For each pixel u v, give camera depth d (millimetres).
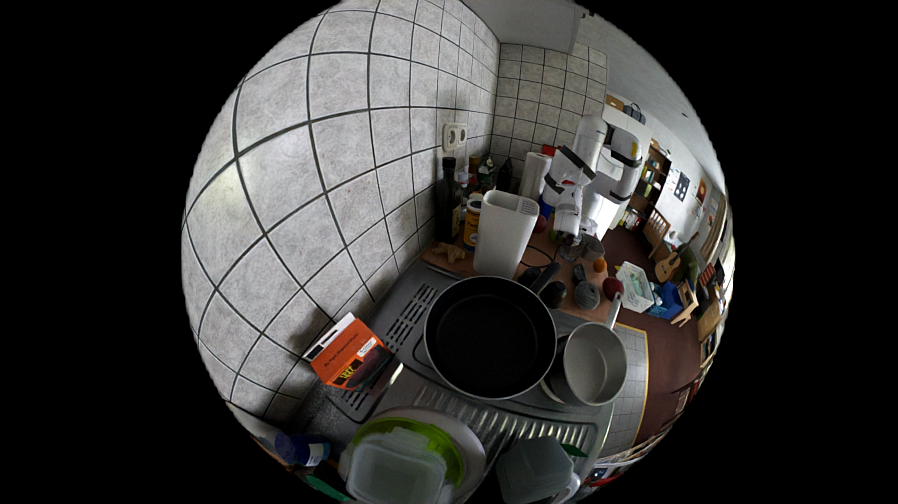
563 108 523
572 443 158
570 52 296
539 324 328
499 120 687
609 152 1788
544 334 306
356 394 231
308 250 194
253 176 89
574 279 457
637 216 2430
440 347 306
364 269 320
